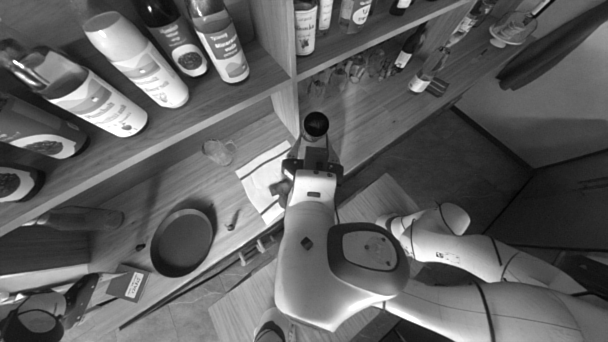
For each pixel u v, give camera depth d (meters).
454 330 0.218
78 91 0.271
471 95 1.780
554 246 0.888
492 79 1.566
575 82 1.160
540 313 0.168
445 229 0.498
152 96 0.382
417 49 0.972
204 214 0.682
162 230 0.671
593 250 0.747
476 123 1.868
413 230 0.525
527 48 1.264
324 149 0.285
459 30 1.211
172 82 0.381
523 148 1.625
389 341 1.055
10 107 0.264
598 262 0.222
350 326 0.693
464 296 0.232
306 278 0.185
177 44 0.379
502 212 1.502
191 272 0.597
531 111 1.446
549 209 1.118
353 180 1.676
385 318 1.222
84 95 0.280
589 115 1.176
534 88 1.360
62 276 0.988
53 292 0.382
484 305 0.201
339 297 0.179
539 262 0.324
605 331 0.143
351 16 0.510
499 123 1.694
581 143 1.277
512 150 1.708
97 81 0.297
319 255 0.203
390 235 0.220
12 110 0.266
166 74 0.363
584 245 0.783
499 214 1.507
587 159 1.248
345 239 0.208
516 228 1.179
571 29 1.034
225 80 0.452
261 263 1.385
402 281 0.187
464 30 1.127
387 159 1.766
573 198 1.054
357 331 0.685
